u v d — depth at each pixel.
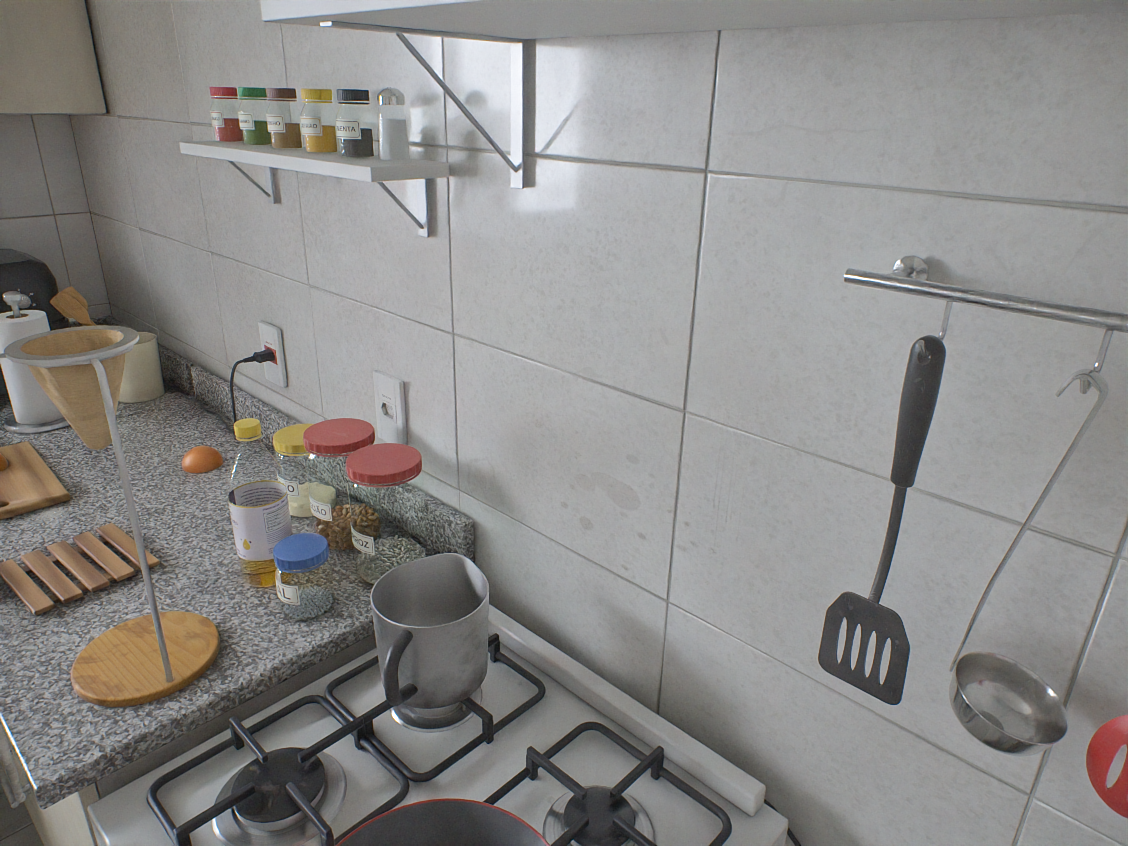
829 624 0.681
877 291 0.658
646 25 0.657
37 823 1.547
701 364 0.806
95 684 0.925
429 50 0.968
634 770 0.839
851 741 0.803
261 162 1.085
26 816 1.786
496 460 1.101
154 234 1.793
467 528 1.164
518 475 1.075
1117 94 0.512
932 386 0.558
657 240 0.803
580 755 0.909
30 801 1.510
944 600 0.690
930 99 0.590
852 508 0.729
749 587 0.842
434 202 1.042
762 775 0.904
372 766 0.888
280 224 1.358
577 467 0.985
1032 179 0.558
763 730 0.884
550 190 0.889
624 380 0.888
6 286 1.696
